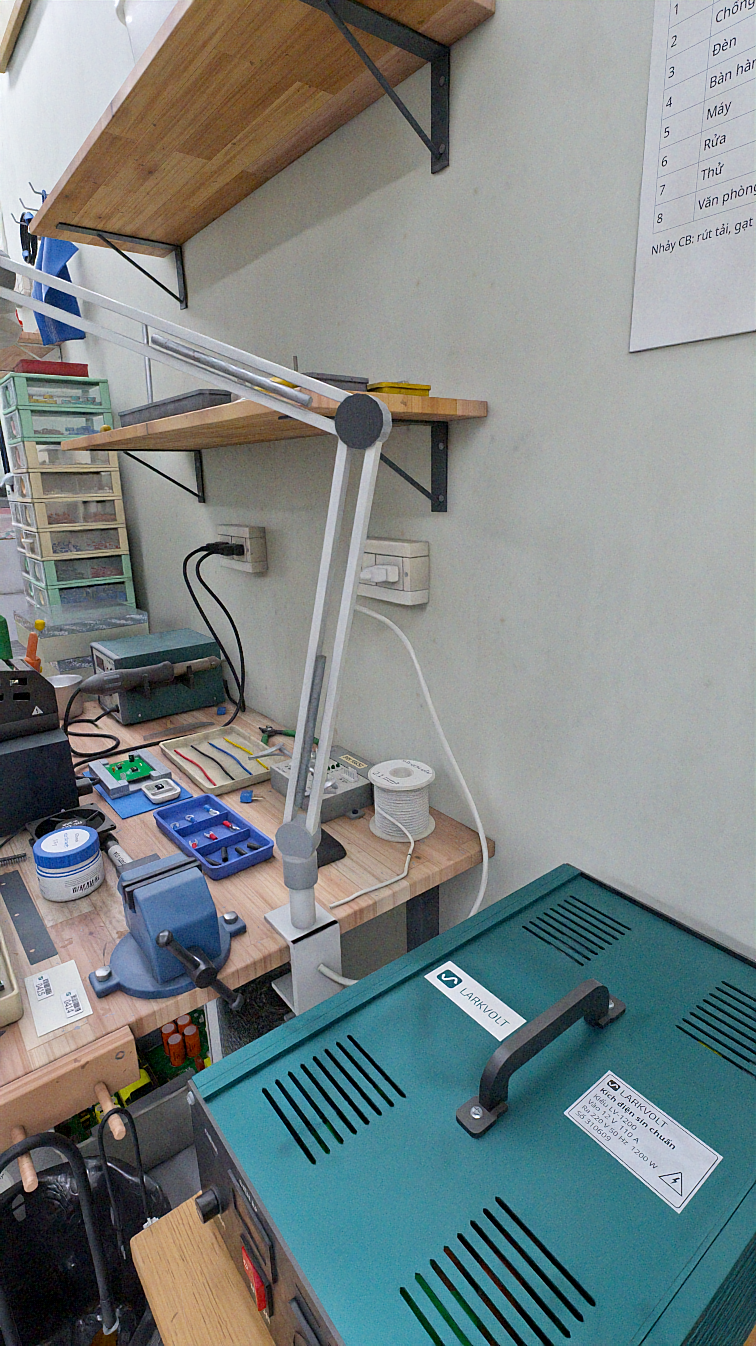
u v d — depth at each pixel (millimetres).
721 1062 409
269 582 1095
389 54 622
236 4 552
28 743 797
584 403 575
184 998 546
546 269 580
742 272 456
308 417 484
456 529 728
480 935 528
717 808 548
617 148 511
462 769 795
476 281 643
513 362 626
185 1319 373
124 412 882
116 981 549
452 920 868
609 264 534
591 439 576
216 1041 1024
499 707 727
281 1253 315
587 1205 331
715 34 442
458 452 704
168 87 666
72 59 1350
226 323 1047
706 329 482
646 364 525
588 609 612
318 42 603
